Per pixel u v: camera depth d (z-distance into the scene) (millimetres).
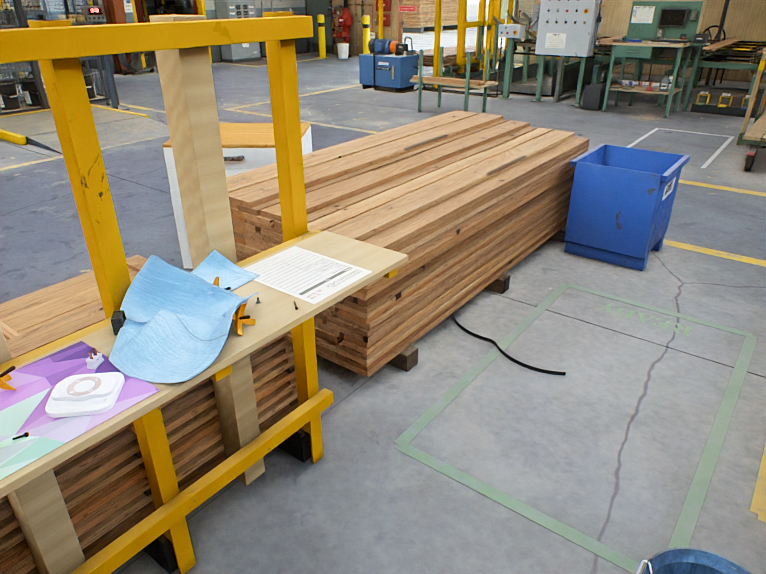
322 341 2530
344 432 2256
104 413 972
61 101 1078
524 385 2517
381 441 2209
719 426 2269
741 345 2788
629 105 8641
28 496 1243
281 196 1662
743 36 10591
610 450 2156
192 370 1071
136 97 9741
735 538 1806
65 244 3989
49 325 1943
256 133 3500
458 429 2267
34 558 1385
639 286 3354
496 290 3290
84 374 1056
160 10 19428
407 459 2123
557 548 1778
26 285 3427
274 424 1853
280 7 15781
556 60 11518
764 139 5261
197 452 1751
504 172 3174
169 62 1271
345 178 2903
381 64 9962
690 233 4082
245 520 1882
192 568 1726
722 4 10605
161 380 1050
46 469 878
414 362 2643
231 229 1489
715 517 1878
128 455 1549
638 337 2860
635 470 2065
